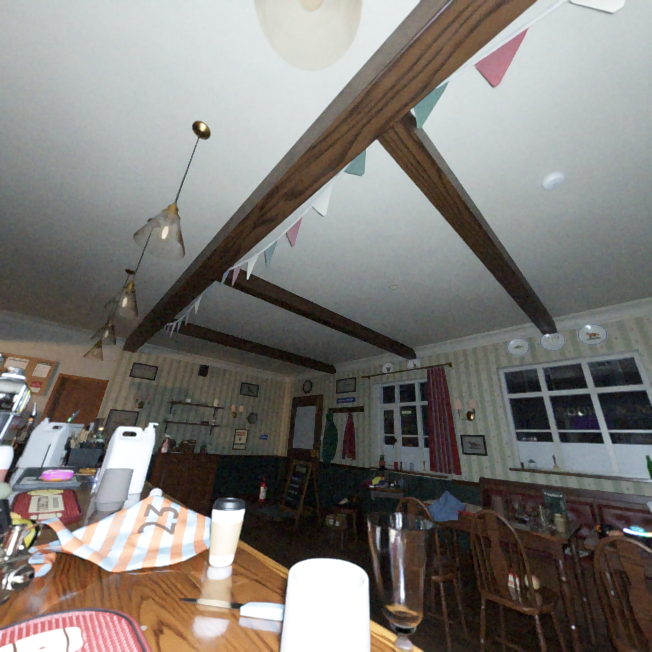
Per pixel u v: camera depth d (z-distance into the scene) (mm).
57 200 1893
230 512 544
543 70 1106
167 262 2533
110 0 983
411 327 3644
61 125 1412
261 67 1151
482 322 3383
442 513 2338
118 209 1946
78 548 473
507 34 1015
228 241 1922
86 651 293
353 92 1108
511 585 1745
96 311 3700
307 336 4173
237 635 342
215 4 983
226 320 3754
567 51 1048
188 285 2528
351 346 4503
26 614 352
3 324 3874
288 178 1429
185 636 334
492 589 1666
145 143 1485
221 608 394
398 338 4049
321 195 1473
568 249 2085
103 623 337
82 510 780
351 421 4909
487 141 1382
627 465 2599
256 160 1548
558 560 1796
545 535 1850
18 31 1071
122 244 2317
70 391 3929
